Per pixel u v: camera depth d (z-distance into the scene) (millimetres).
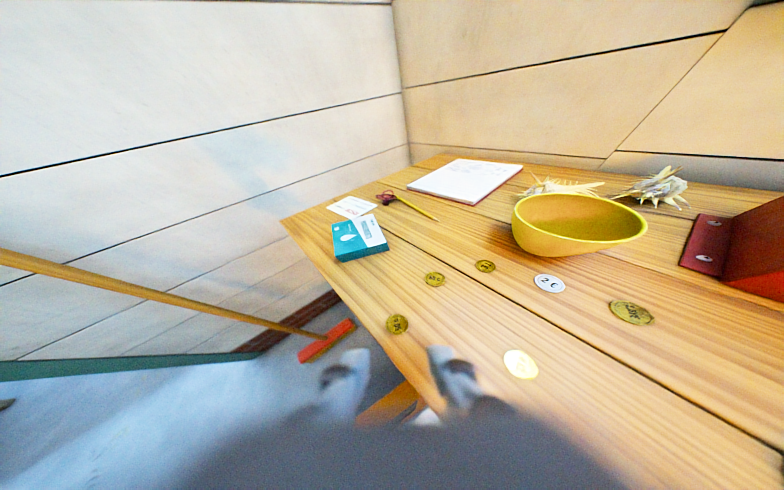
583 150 338
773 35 180
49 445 757
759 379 115
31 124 237
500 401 50
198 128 326
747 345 128
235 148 373
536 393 125
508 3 276
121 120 275
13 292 315
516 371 134
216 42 282
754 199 230
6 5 192
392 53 436
